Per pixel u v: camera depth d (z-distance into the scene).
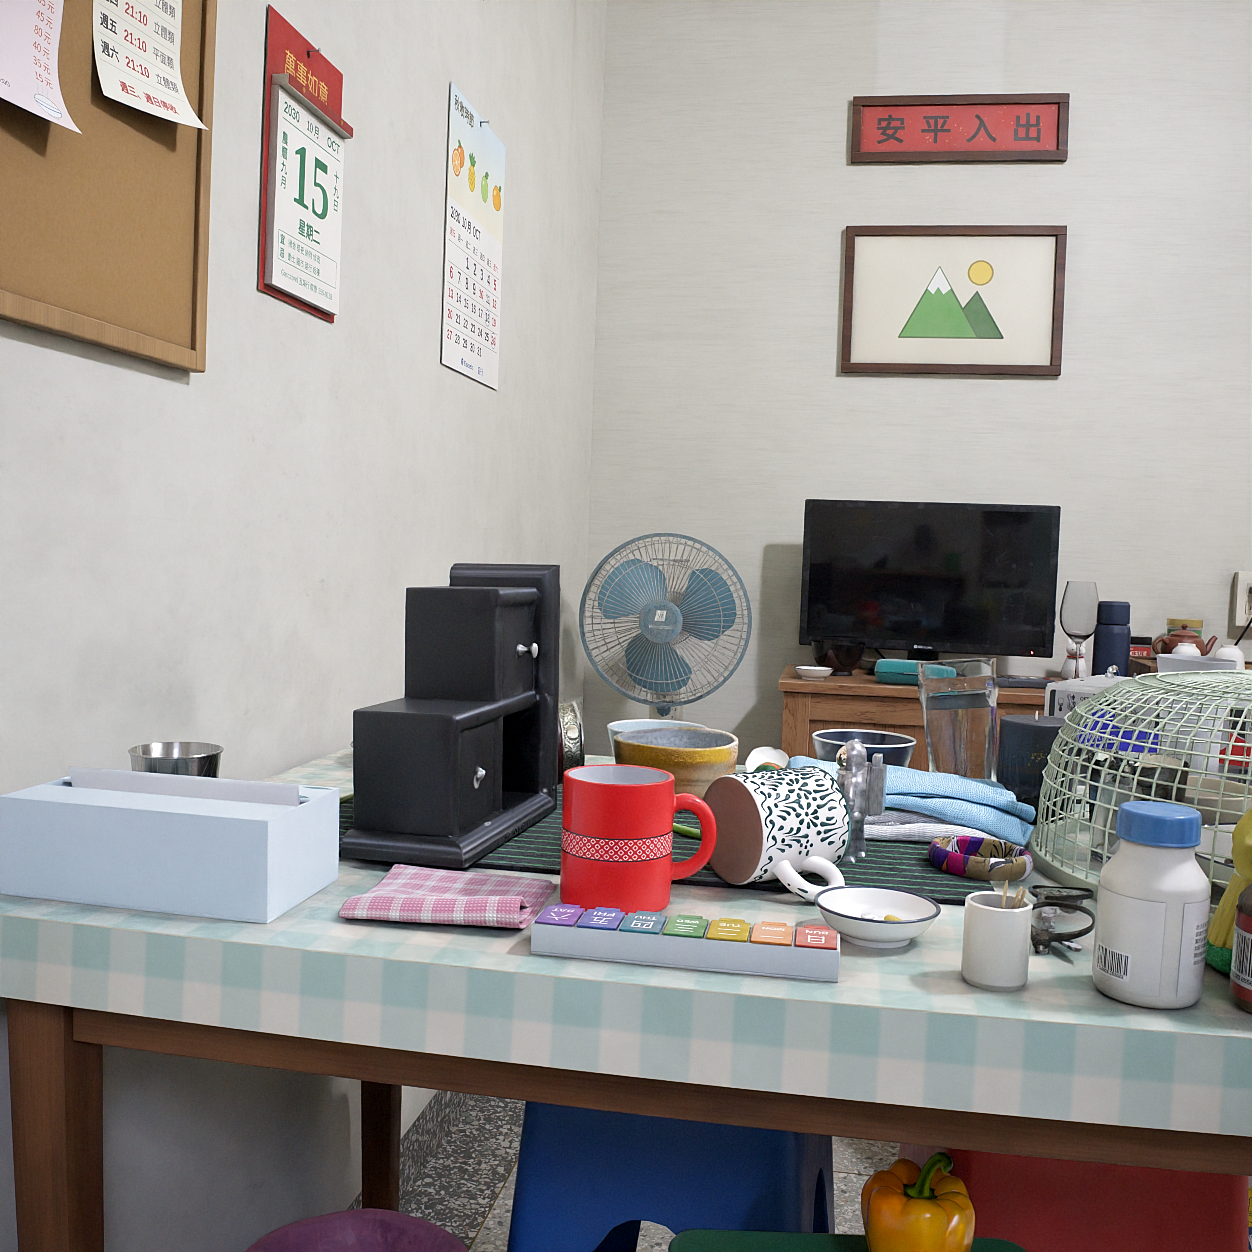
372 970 0.726
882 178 2.764
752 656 2.880
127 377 1.018
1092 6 2.658
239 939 0.746
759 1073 0.683
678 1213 1.195
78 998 0.761
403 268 1.642
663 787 0.830
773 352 2.831
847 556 2.681
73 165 0.910
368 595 1.576
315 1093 1.470
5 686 0.882
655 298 2.874
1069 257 2.699
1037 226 2.689
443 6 1.741
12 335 0.870
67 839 0.802
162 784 0.860
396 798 0.936
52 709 0.939
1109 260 2.683
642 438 2.899
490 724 1.004
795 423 2.831
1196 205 2.643
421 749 0.928
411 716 0.929
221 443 1.182
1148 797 0.868
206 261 1.103
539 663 1.104
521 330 2.251
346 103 1.428
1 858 0.812
